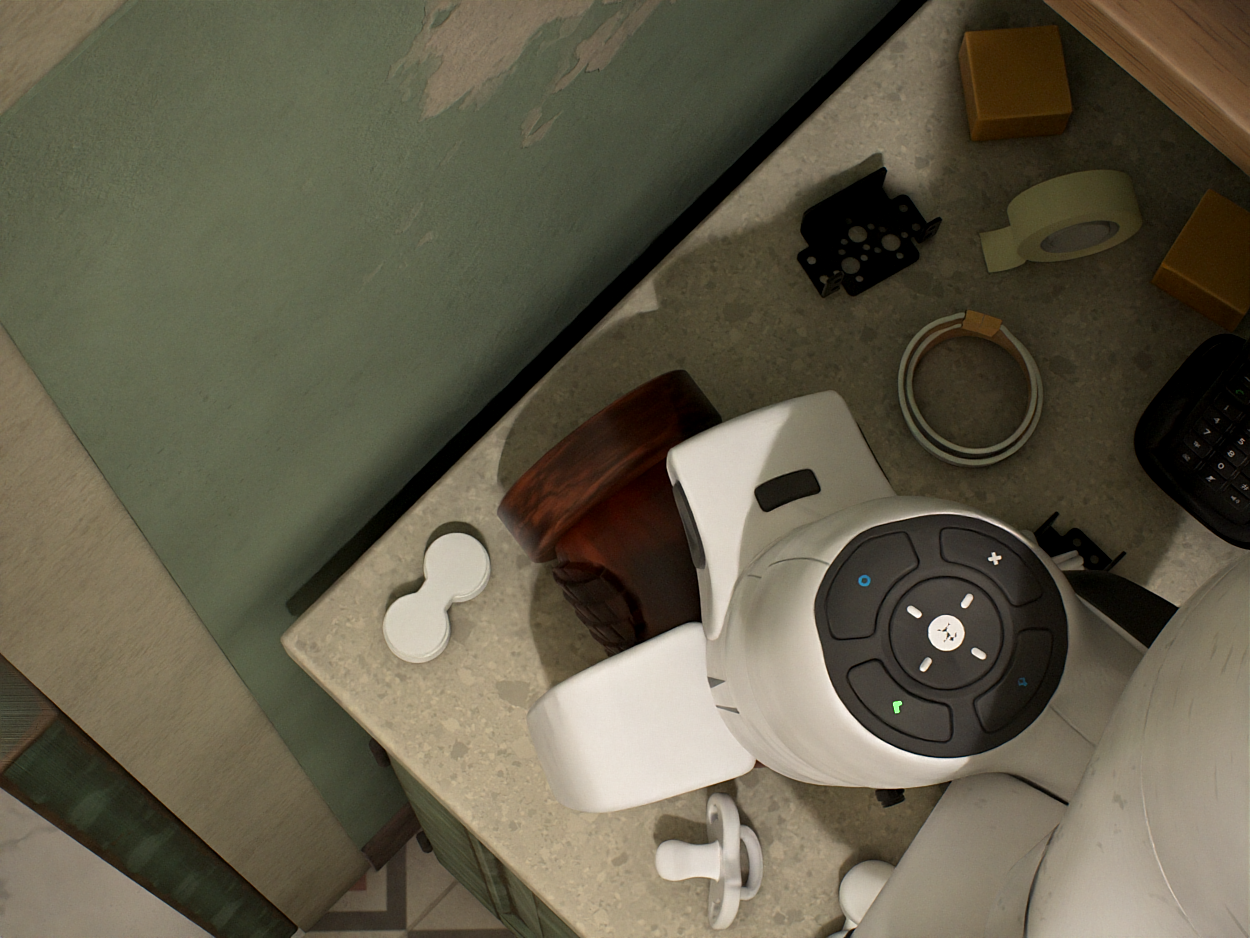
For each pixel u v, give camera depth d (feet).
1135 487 3.618
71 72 2.048
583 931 3.451
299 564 3.617
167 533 3.068
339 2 2.357
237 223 2.549
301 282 2.812
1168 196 3.736
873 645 2.366
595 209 3.495
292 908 5.549
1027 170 3.745
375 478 3.605
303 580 3.693
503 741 3.516
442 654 3.548
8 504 2.624
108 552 2.972
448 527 3.596
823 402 2.890
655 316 3.681
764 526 2.833
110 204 2.285
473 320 3.425
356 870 5.833
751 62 3.568
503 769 3.506
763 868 3.472
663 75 3.296
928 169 3.744
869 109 3.769
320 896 5.712
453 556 3.532
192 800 4.147
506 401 3.860
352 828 5.382
